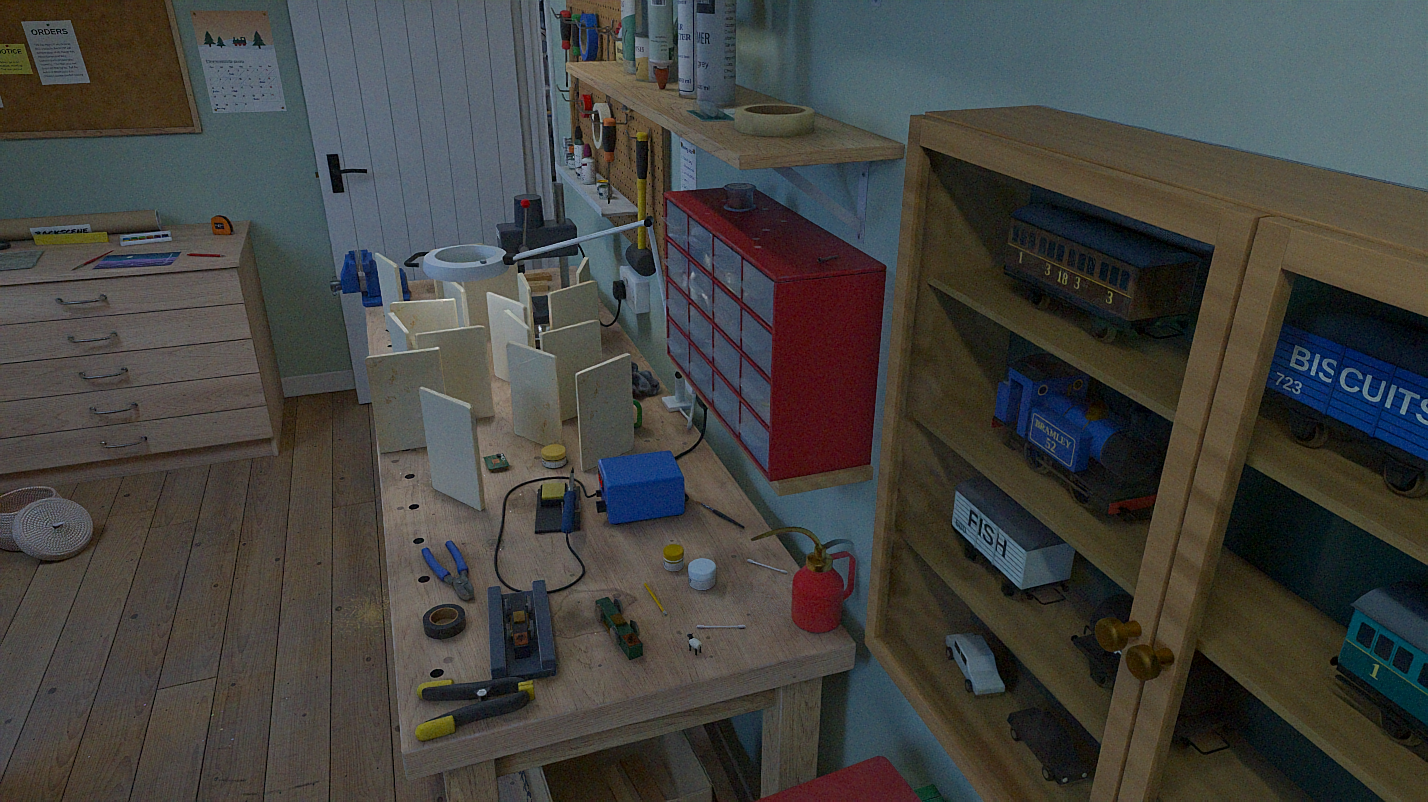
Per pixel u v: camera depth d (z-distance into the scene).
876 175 1.280
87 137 3.720
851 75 1.307
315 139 3.794
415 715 1.316
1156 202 0.640
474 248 2.155
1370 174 0.656
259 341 3.809
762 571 1.619
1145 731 0.723
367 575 3.139
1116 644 0.699
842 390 1.344
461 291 2.268
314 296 4.223
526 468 1.932
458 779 1.349
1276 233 0.560
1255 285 0.578
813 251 1.343
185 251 3.594
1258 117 0.729
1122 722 0.746
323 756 2.448
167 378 3.590
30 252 3.534
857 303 1.295
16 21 3.505
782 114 1.245
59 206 3.781
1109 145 0.761
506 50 3.919
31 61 3.563
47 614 2.961
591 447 1.916
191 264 3.454
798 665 1.433
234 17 3.718
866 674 1.534
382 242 4.038
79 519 3.269
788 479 1.374
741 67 1.672
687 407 2.177
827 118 1.373
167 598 3.030
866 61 1.264
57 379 3.472
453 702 1.339
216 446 3.780
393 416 1.963
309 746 2.478
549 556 1.656
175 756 2.451
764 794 1.649
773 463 1.355
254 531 3.370
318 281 4.203
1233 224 0.586
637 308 2.481
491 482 1.882
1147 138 0.788
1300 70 0.693
